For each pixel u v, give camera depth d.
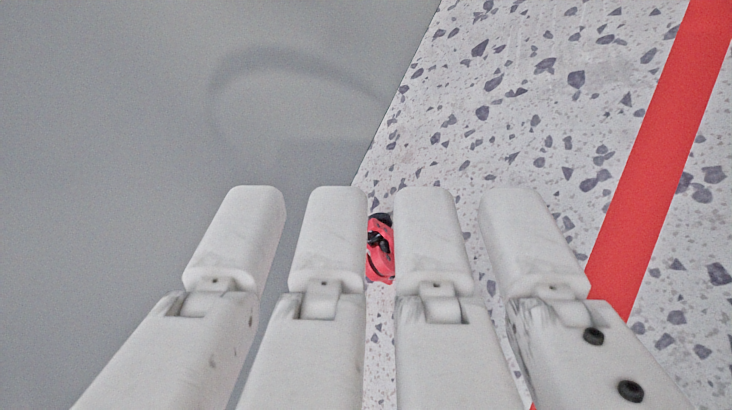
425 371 0.051
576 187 0.223
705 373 0.159
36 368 0.231
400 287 0.074
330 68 0.319
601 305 0.065
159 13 0.238
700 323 0.166
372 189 0.333
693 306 0.170
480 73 0.309
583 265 0.204
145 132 0.245
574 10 0.276
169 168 0.257
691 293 0.172
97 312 0.246
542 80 0.269
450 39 0.349
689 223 0.183
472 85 0.309
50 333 0.233
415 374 0.051
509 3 0.321
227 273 0.074
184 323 0.061
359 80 0.339
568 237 0.215
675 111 0.207
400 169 0.321
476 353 0.054
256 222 0.084
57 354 0.237
